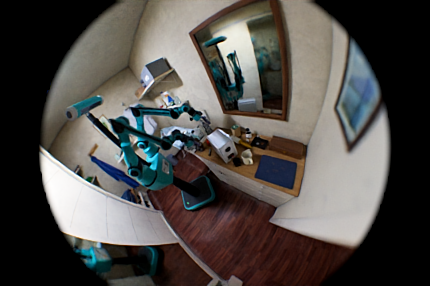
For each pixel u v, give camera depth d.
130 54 0.838
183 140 0.679
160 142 0.551
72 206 0.260
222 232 1.125
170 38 0.502
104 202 0.681
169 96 1.147
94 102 0.363
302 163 0.567
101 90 0.929
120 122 0.387
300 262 0.465
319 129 0.400
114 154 1.403
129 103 1.426
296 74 0.349
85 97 0.714
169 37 0.495
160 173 0.798
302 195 0.405
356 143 0.098
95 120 0.396
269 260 0.655
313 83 0.318
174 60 0.699
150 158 0.916
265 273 0.549
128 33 0.426
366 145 0.069
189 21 0.345
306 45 0.207
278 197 0.706
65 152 0.584
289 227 0.331
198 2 0.218
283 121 0.635
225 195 1.501
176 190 1.904
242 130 1.015
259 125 0.821
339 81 0.161
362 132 0.077
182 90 1.025
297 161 0.594
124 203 1.004
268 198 0.908
